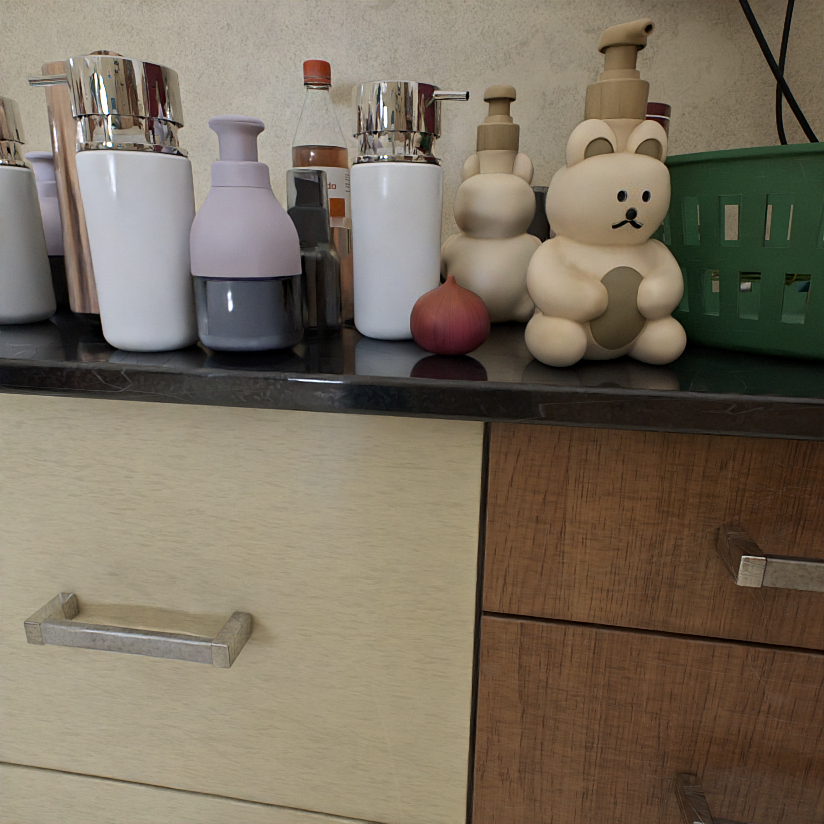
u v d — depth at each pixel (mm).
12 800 564
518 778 458
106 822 552
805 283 612
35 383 394
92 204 380
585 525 390
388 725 465
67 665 504
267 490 422
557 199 371
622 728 430
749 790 427
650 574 392
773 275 386
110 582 470
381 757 475
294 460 412
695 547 381
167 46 826
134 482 439
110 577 469
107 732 519
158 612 471
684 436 362
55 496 455
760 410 322
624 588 398
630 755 435
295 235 398
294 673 466
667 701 417
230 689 482
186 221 403
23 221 502
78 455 441
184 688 489
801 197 360
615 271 363
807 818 425
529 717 441
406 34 772
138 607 473
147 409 420
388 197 423
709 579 386
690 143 754
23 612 495
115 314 399
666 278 366
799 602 380
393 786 482
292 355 410
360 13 774
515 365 385
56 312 594
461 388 346
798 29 704
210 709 491
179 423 419
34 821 568
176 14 812
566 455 378
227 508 432
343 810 499
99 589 474
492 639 427
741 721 412
